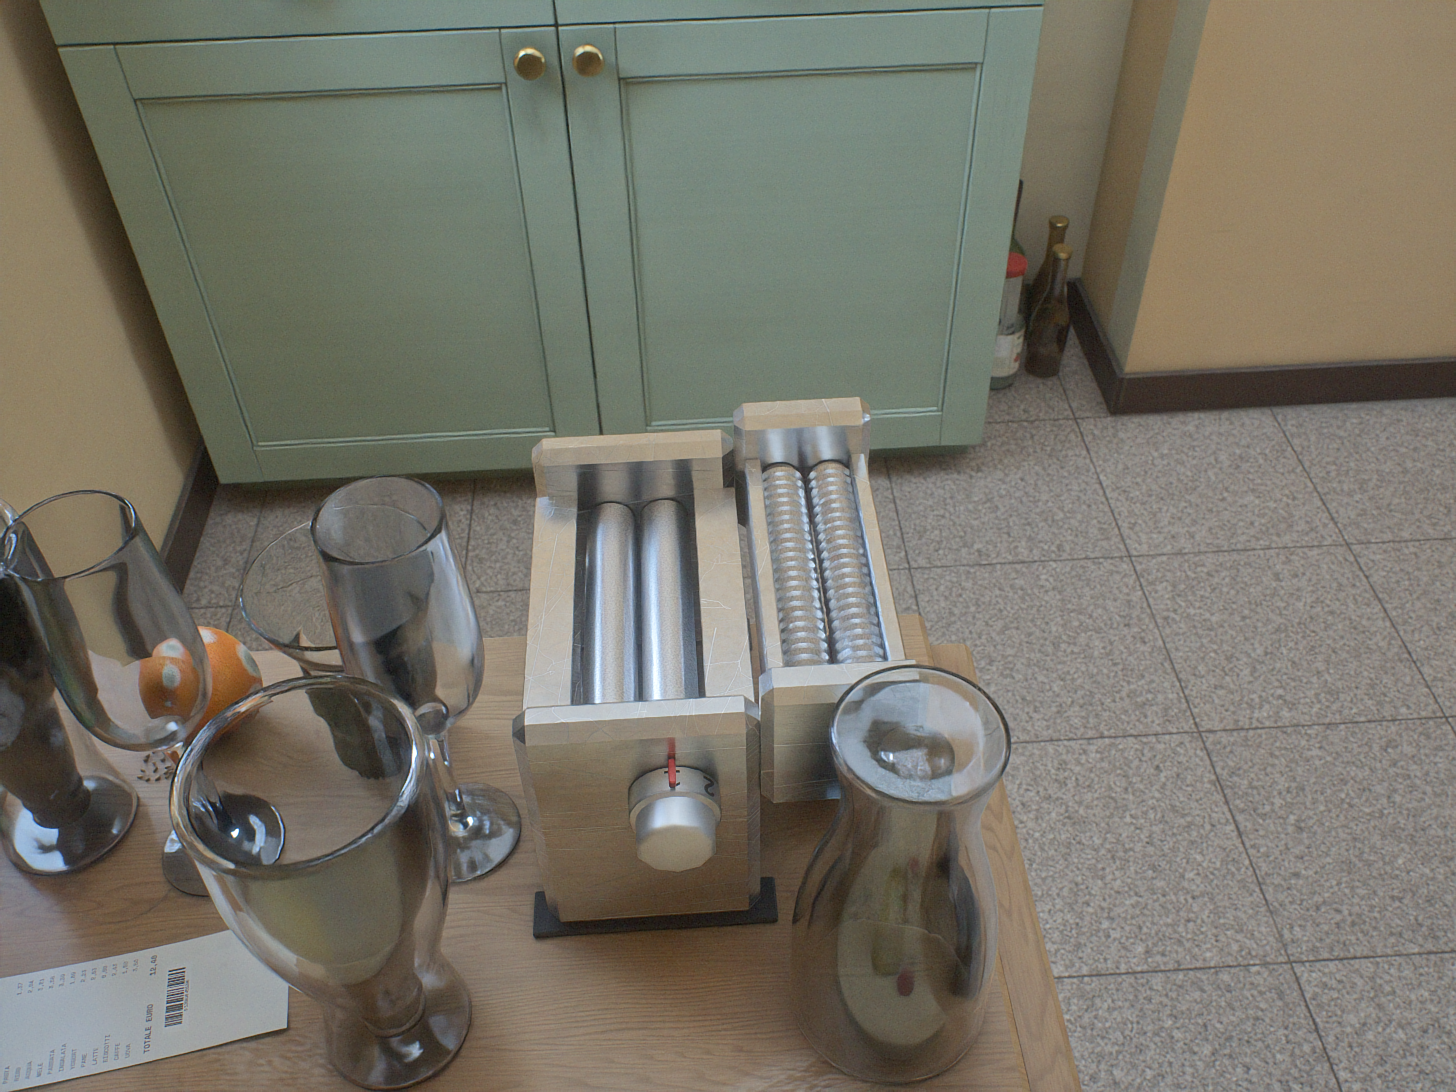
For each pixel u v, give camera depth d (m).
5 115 1.450
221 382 1.787
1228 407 2.105
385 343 1.768
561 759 0.540
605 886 0.607
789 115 1.581
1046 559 1.873
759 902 0.638
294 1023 0.602
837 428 0.652
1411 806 1.566
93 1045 0.594
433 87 1.527
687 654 0.605
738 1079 0.580
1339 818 1.556
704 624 0.606
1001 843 0.697
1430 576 1.837
